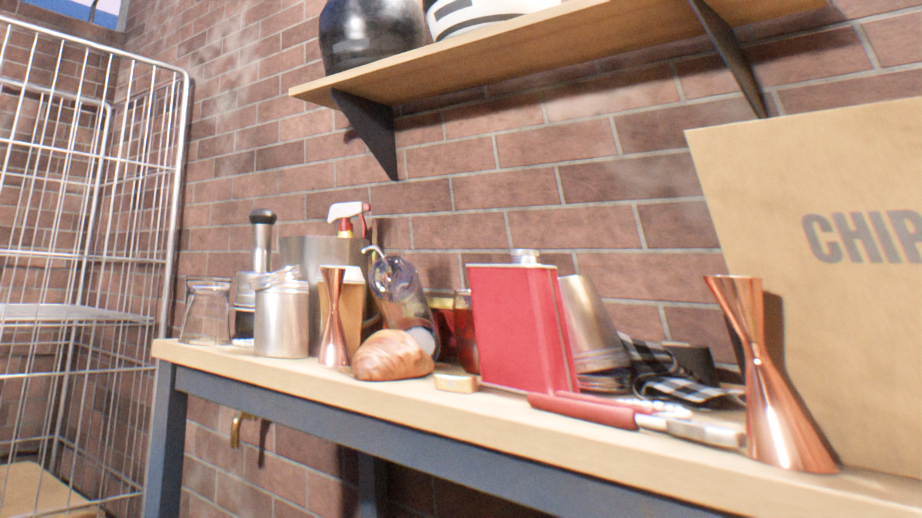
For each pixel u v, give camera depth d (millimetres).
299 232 1484
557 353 592
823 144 454
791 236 453
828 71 789
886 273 407
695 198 860
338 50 1226
